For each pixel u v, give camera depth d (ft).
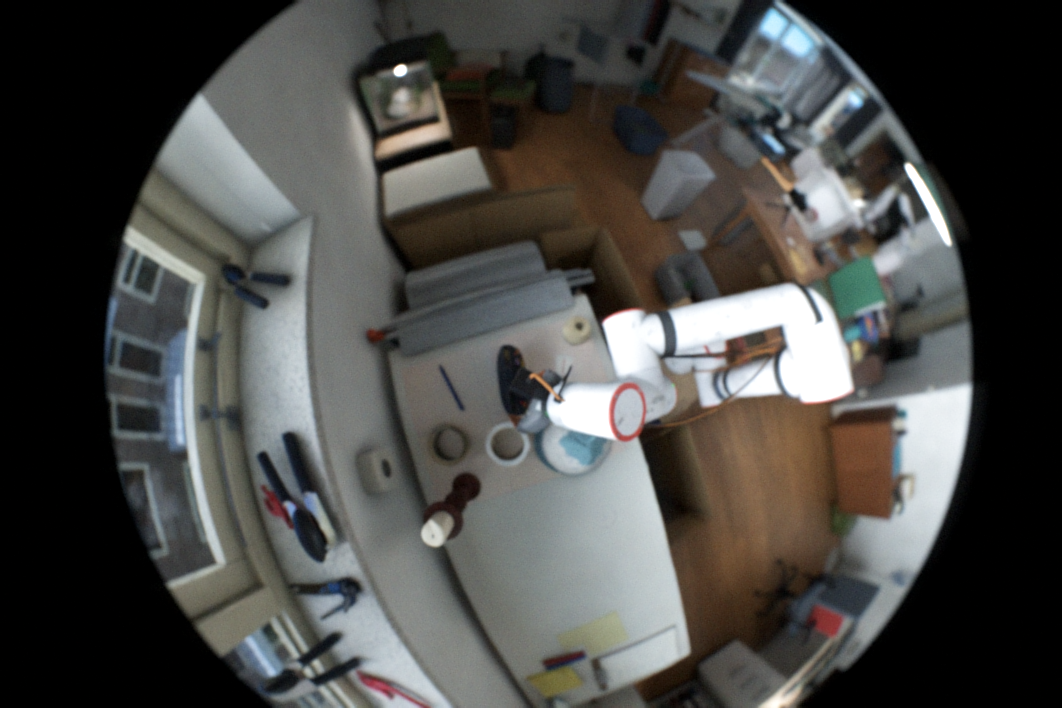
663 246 5.633
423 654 0.929
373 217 2.636
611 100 7.280
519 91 5.097
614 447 2.128
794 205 2.760
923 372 2.501
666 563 1.930
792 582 4.052
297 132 0.997
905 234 2.366
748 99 4.158
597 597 1.817
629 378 1.251
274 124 0.731
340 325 1.599
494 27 4.487
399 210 2.686
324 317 1.403
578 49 4.956
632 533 1.980
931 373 2.136
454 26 4.077
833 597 2.007
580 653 1.607
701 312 1.227
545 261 3.564
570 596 1.805
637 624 1.758
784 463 4.799
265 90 0.523
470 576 1.778
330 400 1.285
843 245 3.574
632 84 7.710
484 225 3.271
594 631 1.719
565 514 1.977
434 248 3.333
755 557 4.220
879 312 3.442
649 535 1.985
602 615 1.772
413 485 2.017
